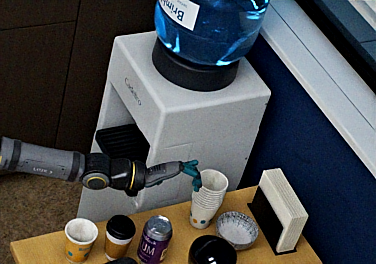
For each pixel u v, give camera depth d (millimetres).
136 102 2487
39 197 3345
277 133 2635
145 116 2455
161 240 2188
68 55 2996
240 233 2394
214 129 2505
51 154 2019
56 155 2022
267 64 2622
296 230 2339
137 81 2462
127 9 2975
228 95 2459
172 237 2344
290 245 2377
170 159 2509
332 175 2449
